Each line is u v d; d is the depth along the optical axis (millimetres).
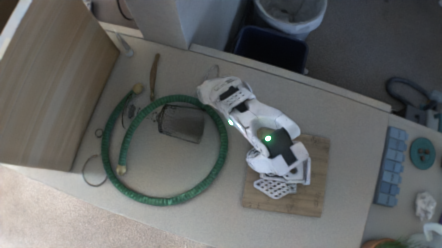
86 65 574
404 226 721
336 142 659
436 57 1670
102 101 678
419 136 760
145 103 676
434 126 1323
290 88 680
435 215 724
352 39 1685
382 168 747
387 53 1671
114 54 672
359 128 664
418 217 724
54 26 433
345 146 657
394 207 730
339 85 1637
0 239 1503
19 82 401
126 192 628
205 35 840
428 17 1718
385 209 730
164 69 689
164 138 663
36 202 1541
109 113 673
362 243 717
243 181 647
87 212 1533
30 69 416
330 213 634
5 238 1504
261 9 1274
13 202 1540
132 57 695
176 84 683
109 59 658
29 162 487
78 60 539
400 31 1697
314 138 646
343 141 659
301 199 625
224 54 694
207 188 645
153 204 626
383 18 1711
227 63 690
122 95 680
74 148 640
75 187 646
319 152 641
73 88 557
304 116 669
